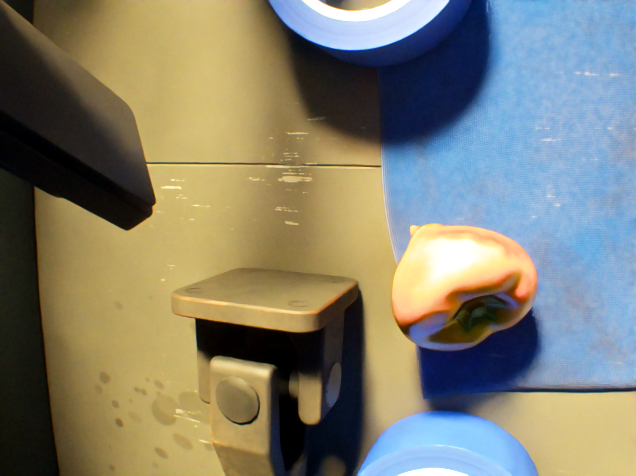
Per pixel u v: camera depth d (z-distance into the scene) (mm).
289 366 295
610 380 278
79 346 422
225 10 336
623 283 270
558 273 282
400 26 253
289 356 307
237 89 340
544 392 293
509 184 286
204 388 303
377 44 258
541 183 280
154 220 377
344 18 262
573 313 282
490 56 281
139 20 361
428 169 301
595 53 260
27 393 421
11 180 396
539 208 282
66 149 75
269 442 268
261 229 346
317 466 354
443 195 300
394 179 309
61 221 412
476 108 287
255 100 336
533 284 249
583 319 280
